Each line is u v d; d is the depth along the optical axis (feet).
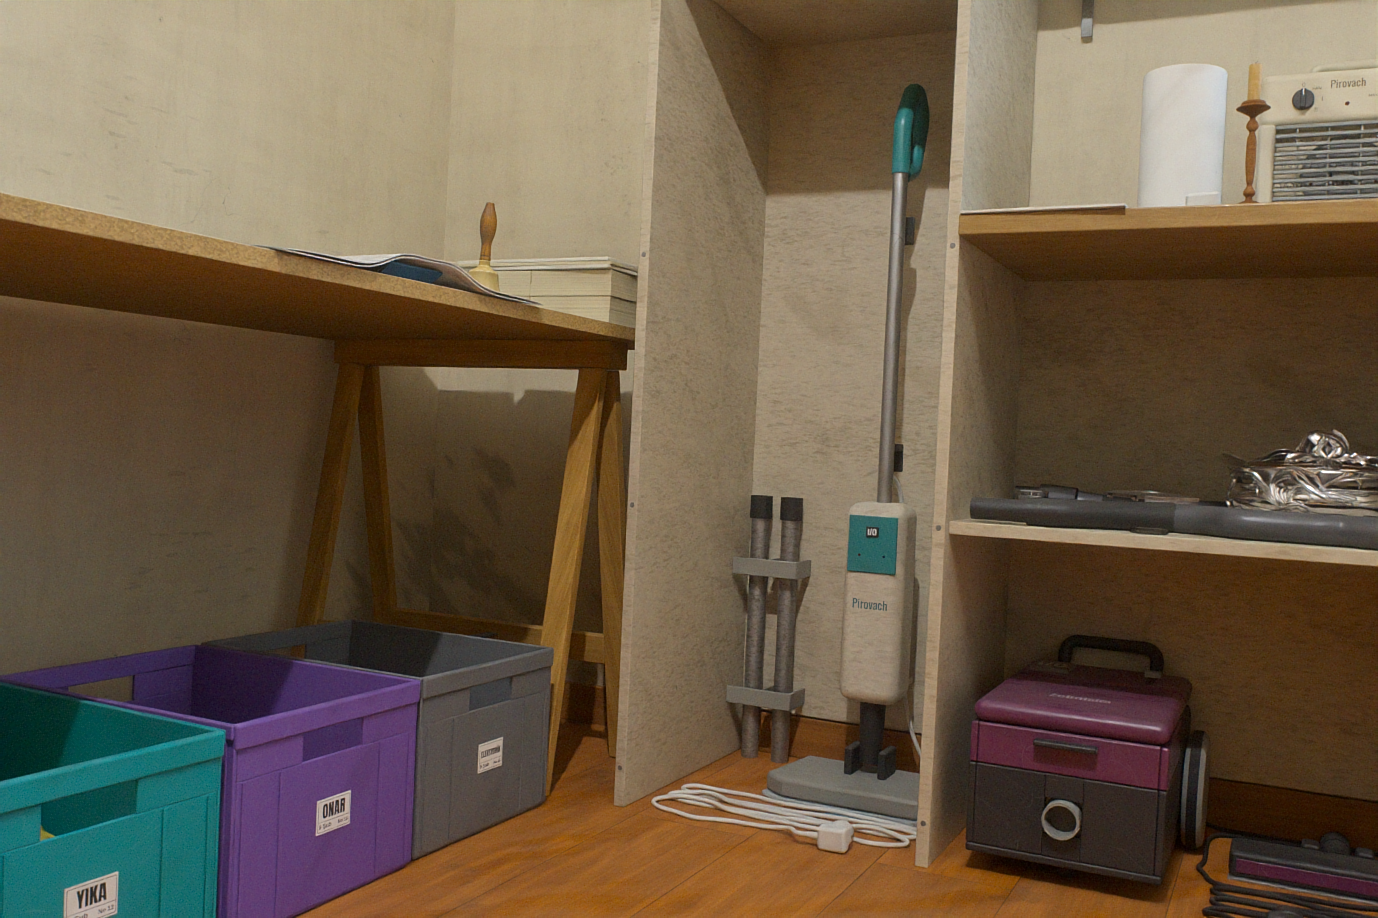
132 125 6.277
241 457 7.044
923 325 7.027
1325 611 6.105
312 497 7.572
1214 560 6.335
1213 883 5.450
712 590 7.050
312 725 4.632
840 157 7.255
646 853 5.547
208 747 4.154
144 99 6.333
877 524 6.441
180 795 4.075
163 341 6.518
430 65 8.372
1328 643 6.098
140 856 3.944
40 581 5.940
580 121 8.121
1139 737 5.173
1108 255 5.780
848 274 7.229
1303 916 5.115
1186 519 5.342
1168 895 5.309
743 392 7.304
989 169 5.915
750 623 7.317
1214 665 6.332
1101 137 6.647
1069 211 5.220
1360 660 6.035
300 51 7.293
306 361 7.468
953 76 6.956
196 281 4.680
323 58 7.465
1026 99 6.599
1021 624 6.772
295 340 7.378
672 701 6.659
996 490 6.404
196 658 5.774
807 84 7.350
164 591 6.605
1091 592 6.607
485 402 8.449
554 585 6.483
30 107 5.768
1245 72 6.329
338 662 6.695
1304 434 6.152
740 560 7.258
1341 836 5.859
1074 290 6.655
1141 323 6.501
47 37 5.826
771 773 6.544
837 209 7.262
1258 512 5.103
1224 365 6.319
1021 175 6.577
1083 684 5.949
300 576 7.513
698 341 6.725
